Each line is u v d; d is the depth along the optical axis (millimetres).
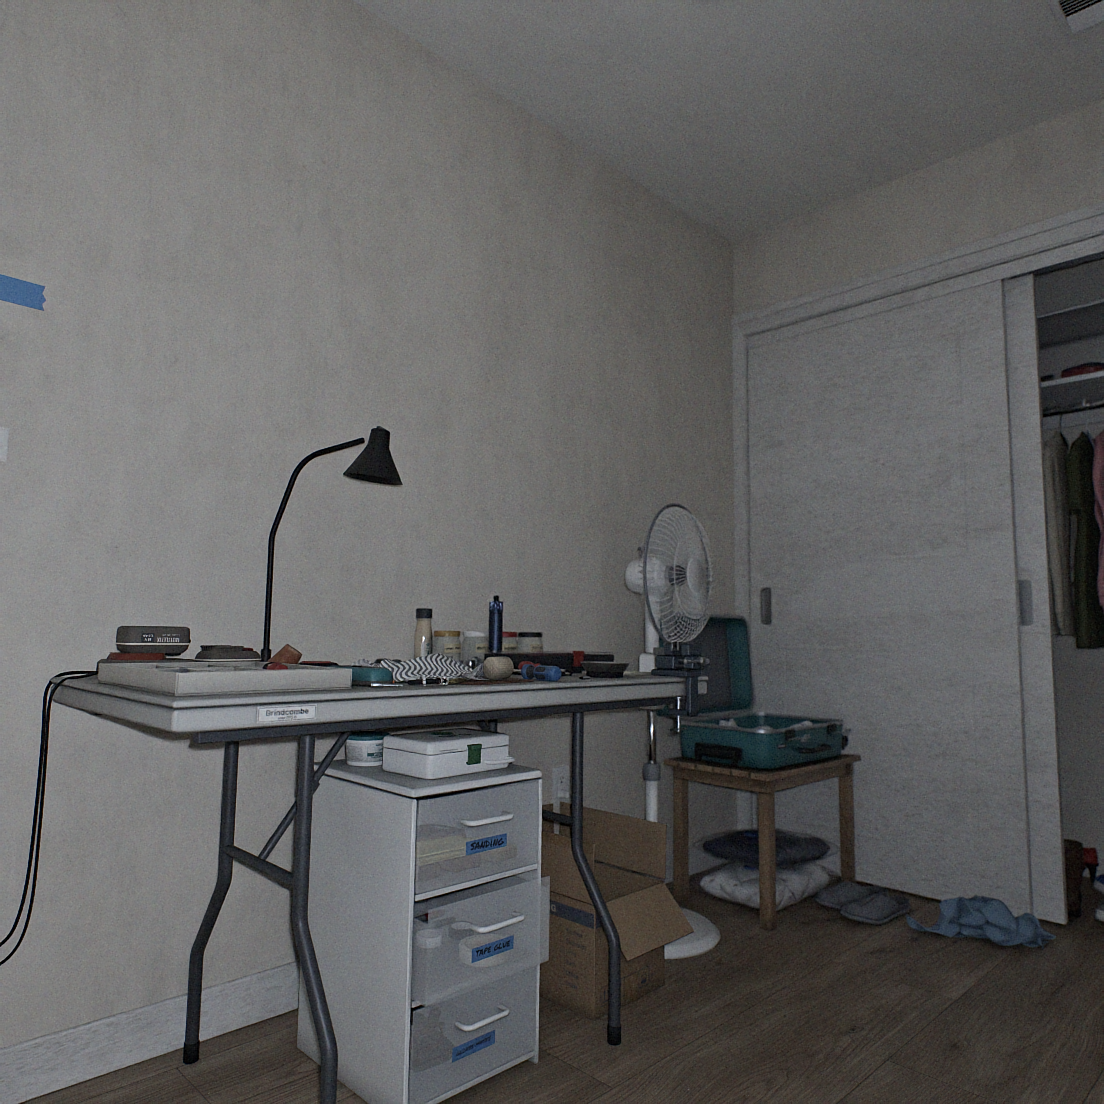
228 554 1735
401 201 2119
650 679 1726
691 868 2799
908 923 2315
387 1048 1384
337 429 1942
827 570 2892
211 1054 1573
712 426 3093
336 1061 1201
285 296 1867
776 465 3074
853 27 2117
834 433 2916
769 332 3136
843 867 2646
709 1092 1468
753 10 2065
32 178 1517
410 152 2150
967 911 2251
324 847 1584
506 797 1538
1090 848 2819
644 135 2589
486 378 2291
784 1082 1504
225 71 1799
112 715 1212
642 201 2868
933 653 2610
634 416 2757
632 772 2631
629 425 2735
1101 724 2868
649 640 2320
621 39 2173
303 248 1908
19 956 1425
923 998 1865
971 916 2228
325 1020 1219
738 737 2399
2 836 1419
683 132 2570
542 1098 1441
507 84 2358
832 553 2884
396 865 1409
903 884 2617
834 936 2244
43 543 1491
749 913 2420
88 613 1537
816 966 2037
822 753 2545
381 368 2042
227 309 1768
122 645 1448
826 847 2630
